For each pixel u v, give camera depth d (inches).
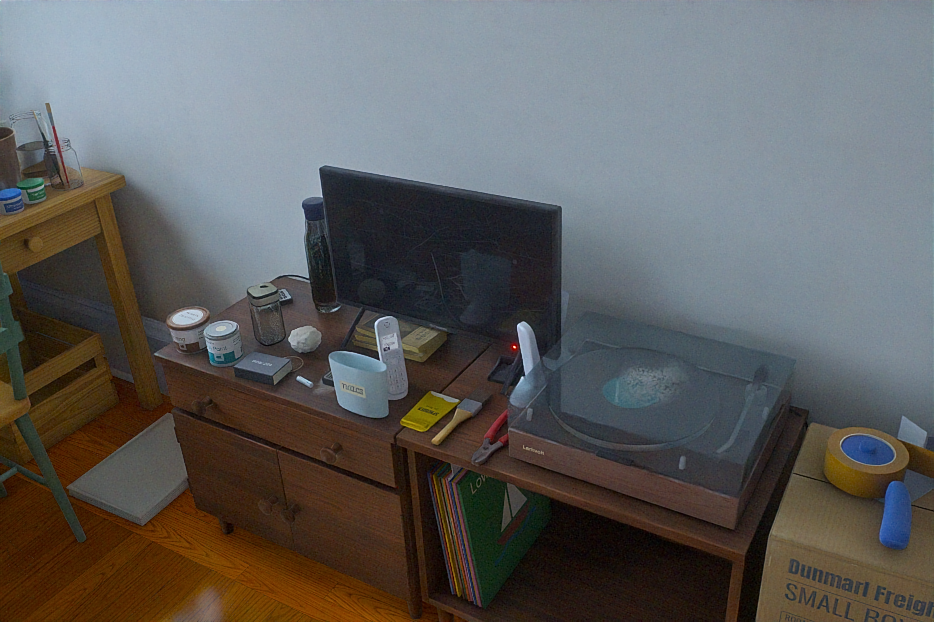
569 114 67.06
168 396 111.45
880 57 54.48
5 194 87.86
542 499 80.31
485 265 69.14
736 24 57.98
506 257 67.73
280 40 78.43
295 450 73.84
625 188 67.36
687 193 64.95
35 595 83.50
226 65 83.13
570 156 68.59
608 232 69.82
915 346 61.24
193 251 98.06
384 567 74.63
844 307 62.62
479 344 76.72
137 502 92.42
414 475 68.47
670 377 60.85
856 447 54.66
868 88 55.59
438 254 71.12
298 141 82.65
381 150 78.00
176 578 84.44
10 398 80.41
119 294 101.34
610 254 70.61
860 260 60.59
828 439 55.45
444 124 73.34
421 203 69.71
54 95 98.62
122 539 89.46
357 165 80.21
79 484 95.42
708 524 56.38
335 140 80.25
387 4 71.08
